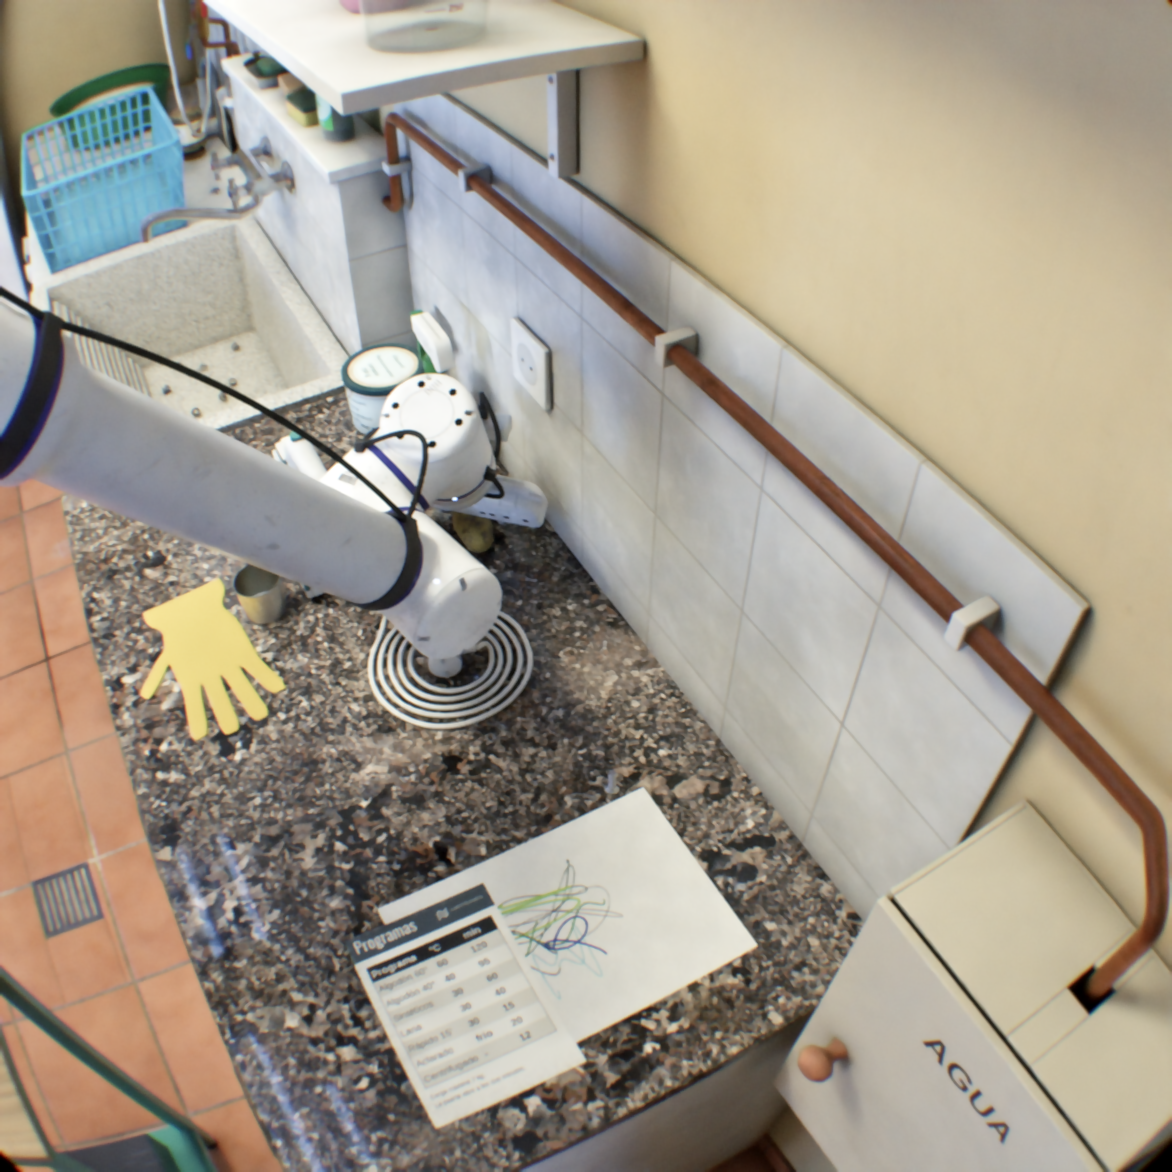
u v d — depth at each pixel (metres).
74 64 2.483
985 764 0.694
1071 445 0.537
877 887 0.896
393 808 1.038
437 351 1.255
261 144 1.647
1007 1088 0.545
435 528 0.995
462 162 1.149
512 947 0.929
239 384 2.023
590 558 1.246
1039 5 0.416
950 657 0.692
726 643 1.002
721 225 0.765
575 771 1.072
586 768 1.075
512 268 1.134
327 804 1.040
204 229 1.965
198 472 0.700
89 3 2.353
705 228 0.786
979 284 0.555
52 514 2.654
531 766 1.077
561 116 0.880
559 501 1.270
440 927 0.943
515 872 0.988
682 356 0.824
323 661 1.174
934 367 0.618
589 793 1.053
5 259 2.371
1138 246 0.439
